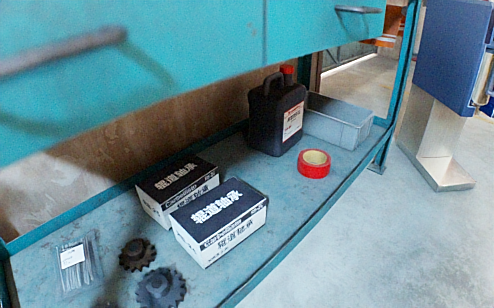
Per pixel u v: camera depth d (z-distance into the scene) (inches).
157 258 23.37
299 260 32.19
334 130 38.46
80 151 26.99
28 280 19.80
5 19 4.21
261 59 11.22
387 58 128.31
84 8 5.49
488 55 29.71
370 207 39.44
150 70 7.66
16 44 4.62
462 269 28.07
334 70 103.32
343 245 33.75
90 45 4.61
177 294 19.90
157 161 35.99
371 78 95.78
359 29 17.78
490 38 27.29
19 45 4.68
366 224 36.58
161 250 24.17
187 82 8.87
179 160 30.30
